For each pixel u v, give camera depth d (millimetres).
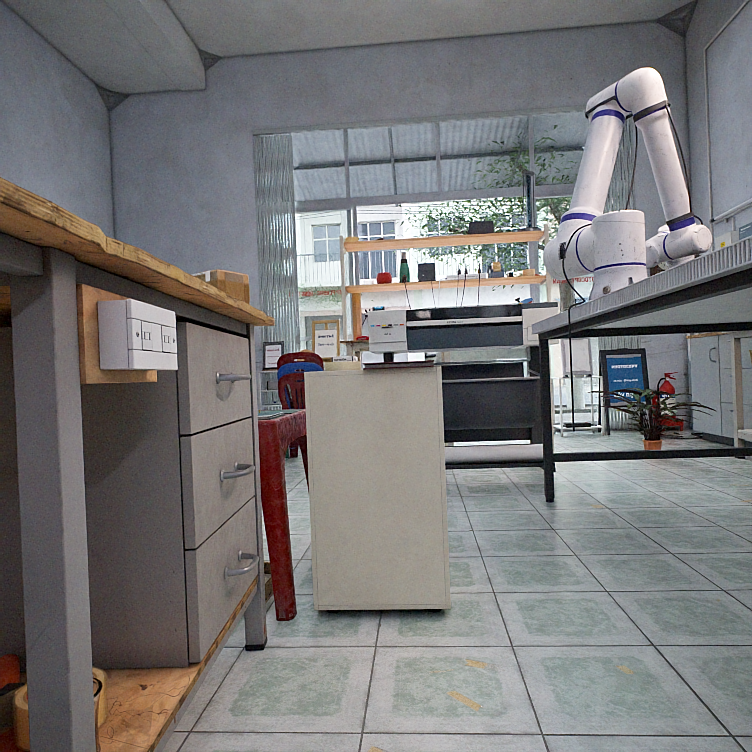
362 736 936
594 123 2042
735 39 4356
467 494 2753
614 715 964
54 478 504
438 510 1365
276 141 5443
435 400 1363
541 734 923
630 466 3338
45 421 503
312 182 6902
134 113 5543
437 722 964
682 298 1213
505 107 5270
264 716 1002
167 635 850
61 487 504
